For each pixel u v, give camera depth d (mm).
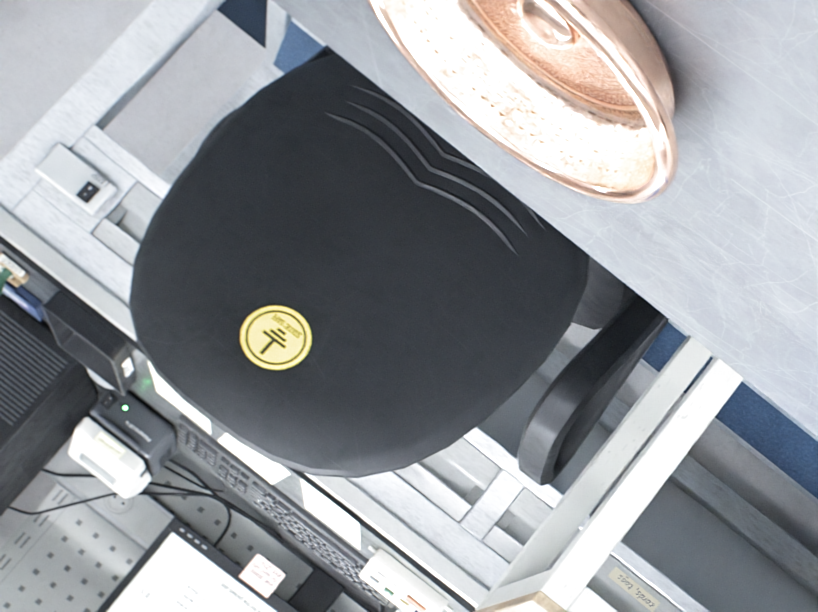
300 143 2098
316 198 2068
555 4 830
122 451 2976
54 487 3345
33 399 2937
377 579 2743
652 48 876
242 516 3407
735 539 3567
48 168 2626
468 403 2048
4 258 2643
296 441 1973
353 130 2108
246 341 1989
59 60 3551
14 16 3548
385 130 2111
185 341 1986
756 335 1115
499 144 1009
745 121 899
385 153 2099
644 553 3523
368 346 2020
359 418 1998
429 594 2697
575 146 996
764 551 3553
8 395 2929
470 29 995
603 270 2338
